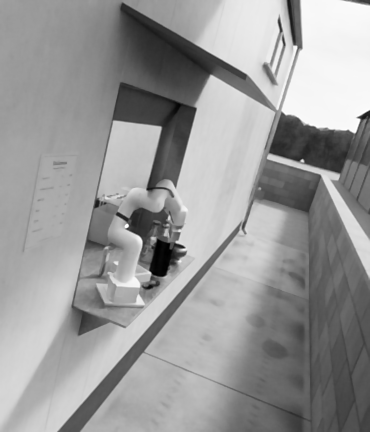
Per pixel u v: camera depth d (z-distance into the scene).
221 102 3.128
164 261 2.207
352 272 3.271
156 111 2.334
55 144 1.243
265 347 3.854
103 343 2.266
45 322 1.542
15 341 1.381
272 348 3.870
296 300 5.208
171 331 3.689
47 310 1.527
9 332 1.328
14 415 1.541
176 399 2.838
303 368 3.669
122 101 1.898
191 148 2.726
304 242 8.414
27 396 1.593
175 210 1.981
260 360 3.610
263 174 12.514
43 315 1.510
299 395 3.259
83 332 1.865
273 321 4.441
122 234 1.832
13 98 1.014
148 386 2.892
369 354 2.166
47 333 1.586
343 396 2.385
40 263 1.376
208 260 5.128
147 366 3.109
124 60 1.486
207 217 4.118
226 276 5.379
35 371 1.591
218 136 3.409
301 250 7.718
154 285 2.122
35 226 1.272
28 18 0.978
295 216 11.083
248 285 5.274
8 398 1.457
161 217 2.725
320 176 12.083
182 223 2.078
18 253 1.239
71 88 1.231
